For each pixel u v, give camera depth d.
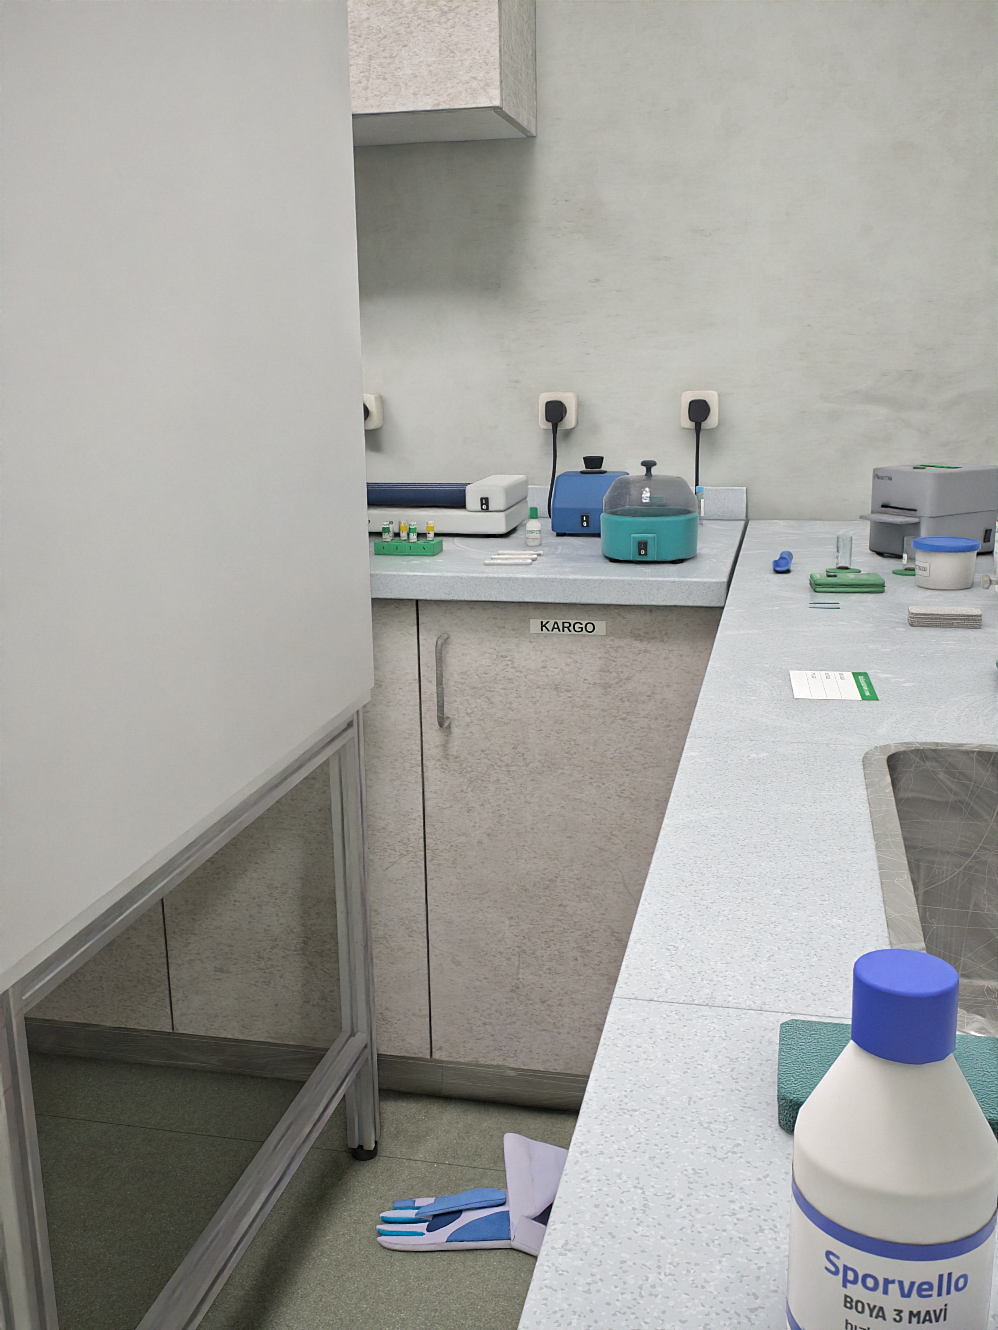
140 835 1.226
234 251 1.375
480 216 2.397
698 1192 0.494
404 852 2.028
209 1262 1.469
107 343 1.136
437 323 2.459
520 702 1.930
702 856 0.819
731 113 2.265
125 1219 1.887
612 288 2.376
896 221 2.248
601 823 1.946
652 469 2.436
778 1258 0.458
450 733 1.965
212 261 1.326
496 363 2.453
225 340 1.362
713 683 1.240
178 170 1.249
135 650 1.204
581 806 1.947
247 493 1.430
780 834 0.854
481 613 1.911
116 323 1.149
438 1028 2.087
